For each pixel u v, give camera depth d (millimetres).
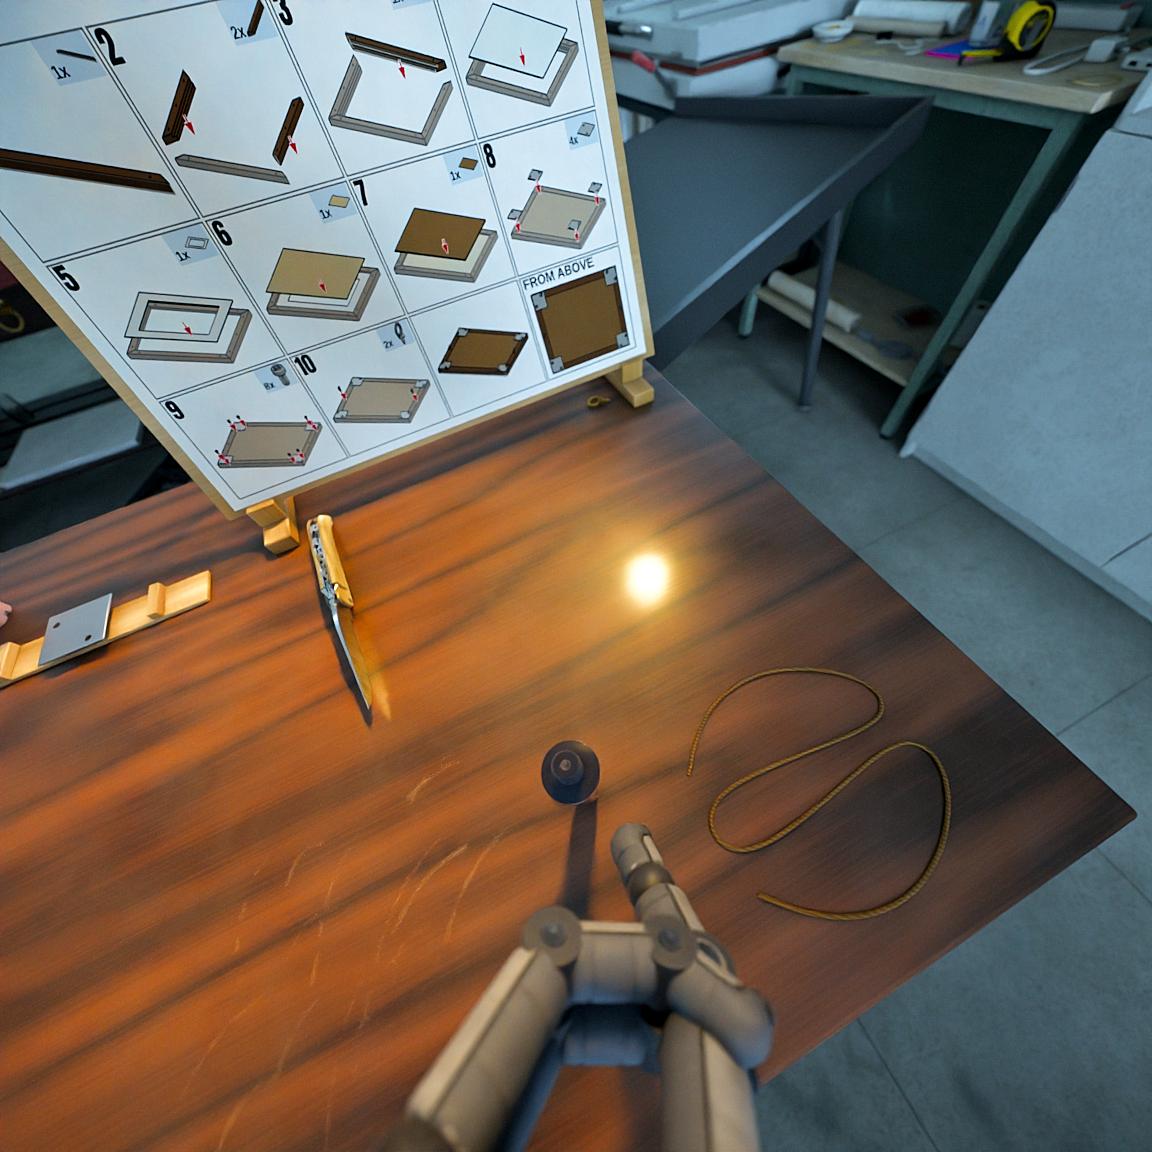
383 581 370
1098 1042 730
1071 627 1099
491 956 230
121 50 251
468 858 255
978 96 951
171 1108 212
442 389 396
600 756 277
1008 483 1188
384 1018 221
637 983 118
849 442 1518
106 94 256
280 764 296
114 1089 218
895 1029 763
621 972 118
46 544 441
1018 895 220
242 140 283
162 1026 229
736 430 1610
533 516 391
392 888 251
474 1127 85
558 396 482
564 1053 121
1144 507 967
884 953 214
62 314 292
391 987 227
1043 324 989
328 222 316
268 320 331
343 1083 210
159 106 265
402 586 365
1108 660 1048
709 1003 113
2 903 268
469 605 348
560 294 393
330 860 262
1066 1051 728
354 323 350
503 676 313
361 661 325
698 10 1266
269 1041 221
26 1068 225
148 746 313
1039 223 1257
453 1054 95
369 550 391
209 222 296
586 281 396
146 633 367
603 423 449
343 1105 206
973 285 1099
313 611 361
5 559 436
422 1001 223
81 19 242
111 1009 235
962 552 1244
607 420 451
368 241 329
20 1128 214
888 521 1326
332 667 331
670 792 262
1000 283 1390
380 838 265
